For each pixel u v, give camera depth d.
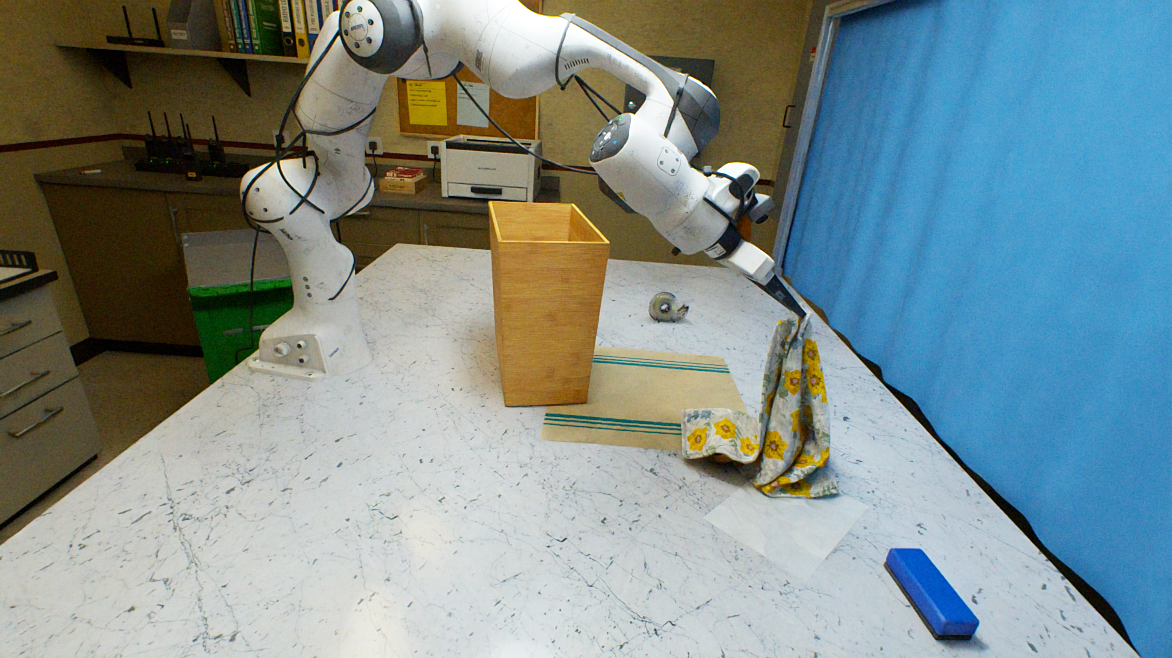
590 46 0.725
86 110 2.726
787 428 0.813
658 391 1.096
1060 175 0.799
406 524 0.730
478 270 1.714
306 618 0.597
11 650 0.544
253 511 0.734
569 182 2.966
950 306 1.038
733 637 0.610
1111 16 0.736
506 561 0.685
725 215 0.679
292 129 2.896
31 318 1.810
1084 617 0.665
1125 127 0.709
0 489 1.750
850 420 1.045
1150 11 0.689
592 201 3.003
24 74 2.418
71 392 1.974
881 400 1.124
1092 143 0.755
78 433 2.014
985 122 0.965
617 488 0.824
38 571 0.628
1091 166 0.753
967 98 1.015
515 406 1.012
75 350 2.753
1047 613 0.667
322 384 1.038
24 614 0.580
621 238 3.082
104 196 2.535
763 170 2.911
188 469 0.800
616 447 0.917
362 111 0.884
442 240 2.579
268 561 0.662
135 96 2.852
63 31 2.580
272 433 0.891
